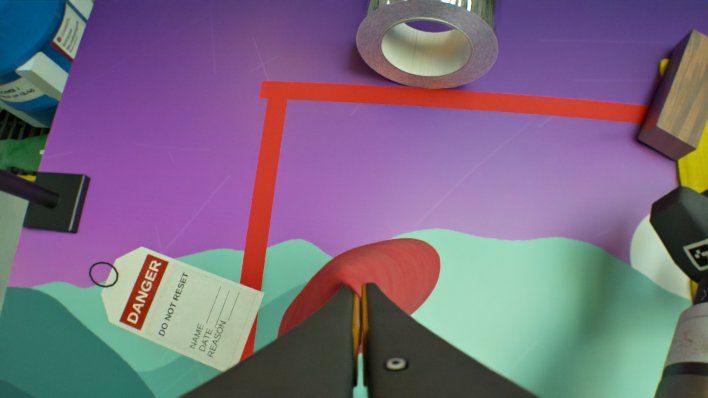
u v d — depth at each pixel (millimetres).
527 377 326
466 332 340
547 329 335
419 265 209
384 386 66
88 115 428
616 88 391
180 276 370
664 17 411
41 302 374
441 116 396
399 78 398
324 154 394
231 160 400
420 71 386
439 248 361
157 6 462
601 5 420
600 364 324
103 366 353
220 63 432
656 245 347
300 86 416
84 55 451
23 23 769
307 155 395
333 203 380
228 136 407
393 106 403
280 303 358
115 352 356
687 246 239
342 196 381
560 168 373
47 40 831
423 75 384
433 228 367
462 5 291
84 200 397
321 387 65
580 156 375
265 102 415
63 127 426
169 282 369
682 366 200
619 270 344
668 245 252
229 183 393
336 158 392
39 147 1120
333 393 64
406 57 387
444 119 395
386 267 162
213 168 399
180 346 352
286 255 370
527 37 414
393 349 78
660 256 344
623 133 378
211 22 449
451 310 346
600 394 317
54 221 383
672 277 338
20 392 351
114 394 346
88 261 382
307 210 380
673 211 243
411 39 393
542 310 340
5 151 1122
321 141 398
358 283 125
